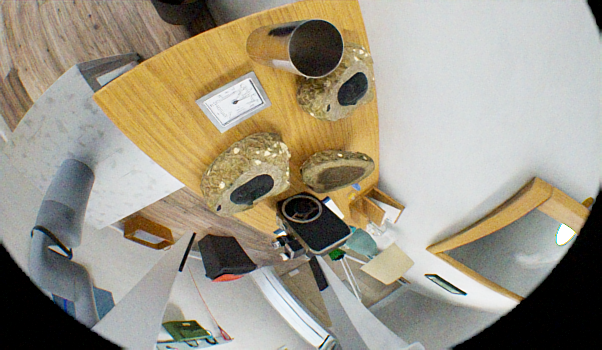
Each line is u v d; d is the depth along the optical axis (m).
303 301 2.375
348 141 0.324
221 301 0.881
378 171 0.468
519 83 0.101
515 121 0.119
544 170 0.081
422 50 0.194
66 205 0.139
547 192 0.063
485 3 0.091
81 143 0.240
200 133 0.186
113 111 0.132
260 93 0.190
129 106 0.139
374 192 0.494
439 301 0.691
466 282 0.262
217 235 1.434
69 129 0.218
